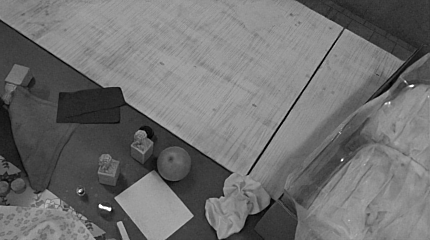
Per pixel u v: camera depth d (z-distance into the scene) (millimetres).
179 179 828
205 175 876
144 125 880
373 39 2457
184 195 844
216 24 1116
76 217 781
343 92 1065
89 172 835
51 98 910
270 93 1023
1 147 831
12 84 877
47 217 760
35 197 790
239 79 1029
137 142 815
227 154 912
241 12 1156
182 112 949
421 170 793
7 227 747
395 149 820
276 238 779
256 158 919
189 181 862
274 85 1038
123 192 825
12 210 766
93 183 825
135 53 1016
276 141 951
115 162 787
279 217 720
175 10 1117
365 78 1105
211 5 1151
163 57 1024
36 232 728
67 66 961
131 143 886
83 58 981
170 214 818
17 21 1006
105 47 1010
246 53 1079
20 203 779
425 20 2331
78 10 1058
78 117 893
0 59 940
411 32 2427
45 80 931
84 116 898
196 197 847
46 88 921
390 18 2438
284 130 971
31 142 844
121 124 906
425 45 974
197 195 849
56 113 888
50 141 847
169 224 807
